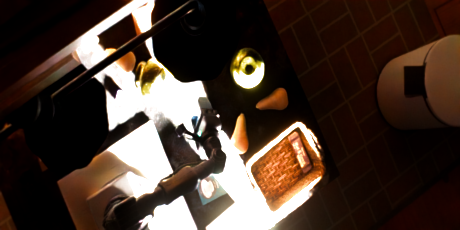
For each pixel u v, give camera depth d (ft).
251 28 6.988
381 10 10.305
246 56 6.553
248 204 6.894
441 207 10.251
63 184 6.676
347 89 10.184
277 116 6.970
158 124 6.842
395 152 10.215
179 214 6.782
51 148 4.086
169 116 6.857
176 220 6.776
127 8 1.064
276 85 6.985
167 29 4.183
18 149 6.680
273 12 10.126
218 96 6.918
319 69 10.155
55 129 3.897
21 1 1.002
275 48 7.003
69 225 6.696
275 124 6.964
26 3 1.002
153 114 6.841
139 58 6.855
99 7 1.019
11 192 6.649
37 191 6.644
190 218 6.791
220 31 4.213
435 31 10.384
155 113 6.844
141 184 6.569
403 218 10.177
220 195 6.855
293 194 6.648
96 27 1.045
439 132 10.307
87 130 4.148
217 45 4.244
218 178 6.851
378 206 10.145
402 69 9.010
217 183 6.849
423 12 10.378
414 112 8.697
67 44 1.027
